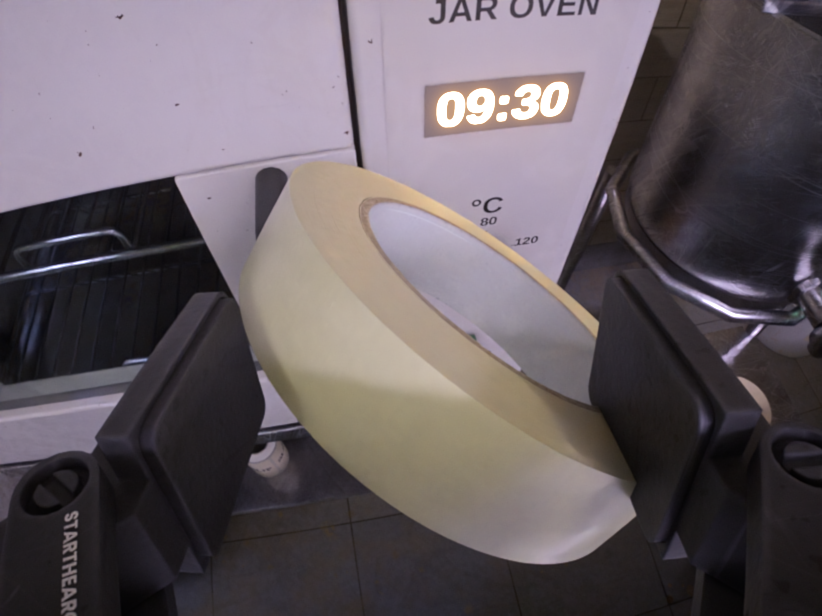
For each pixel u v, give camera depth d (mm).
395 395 73
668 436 66
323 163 126
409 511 78
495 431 70
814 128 410
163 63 175
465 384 72
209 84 187
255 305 93
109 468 64
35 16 147
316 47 183
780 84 411
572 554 89
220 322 85
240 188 235
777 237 517
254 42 177
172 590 69
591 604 893
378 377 74
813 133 414
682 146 558
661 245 651
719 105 484
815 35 363
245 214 250
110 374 410
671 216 614
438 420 72
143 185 611
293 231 87
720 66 466
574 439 77
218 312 86
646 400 73
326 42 183
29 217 555
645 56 801
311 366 80
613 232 1223
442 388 70
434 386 71
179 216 615
